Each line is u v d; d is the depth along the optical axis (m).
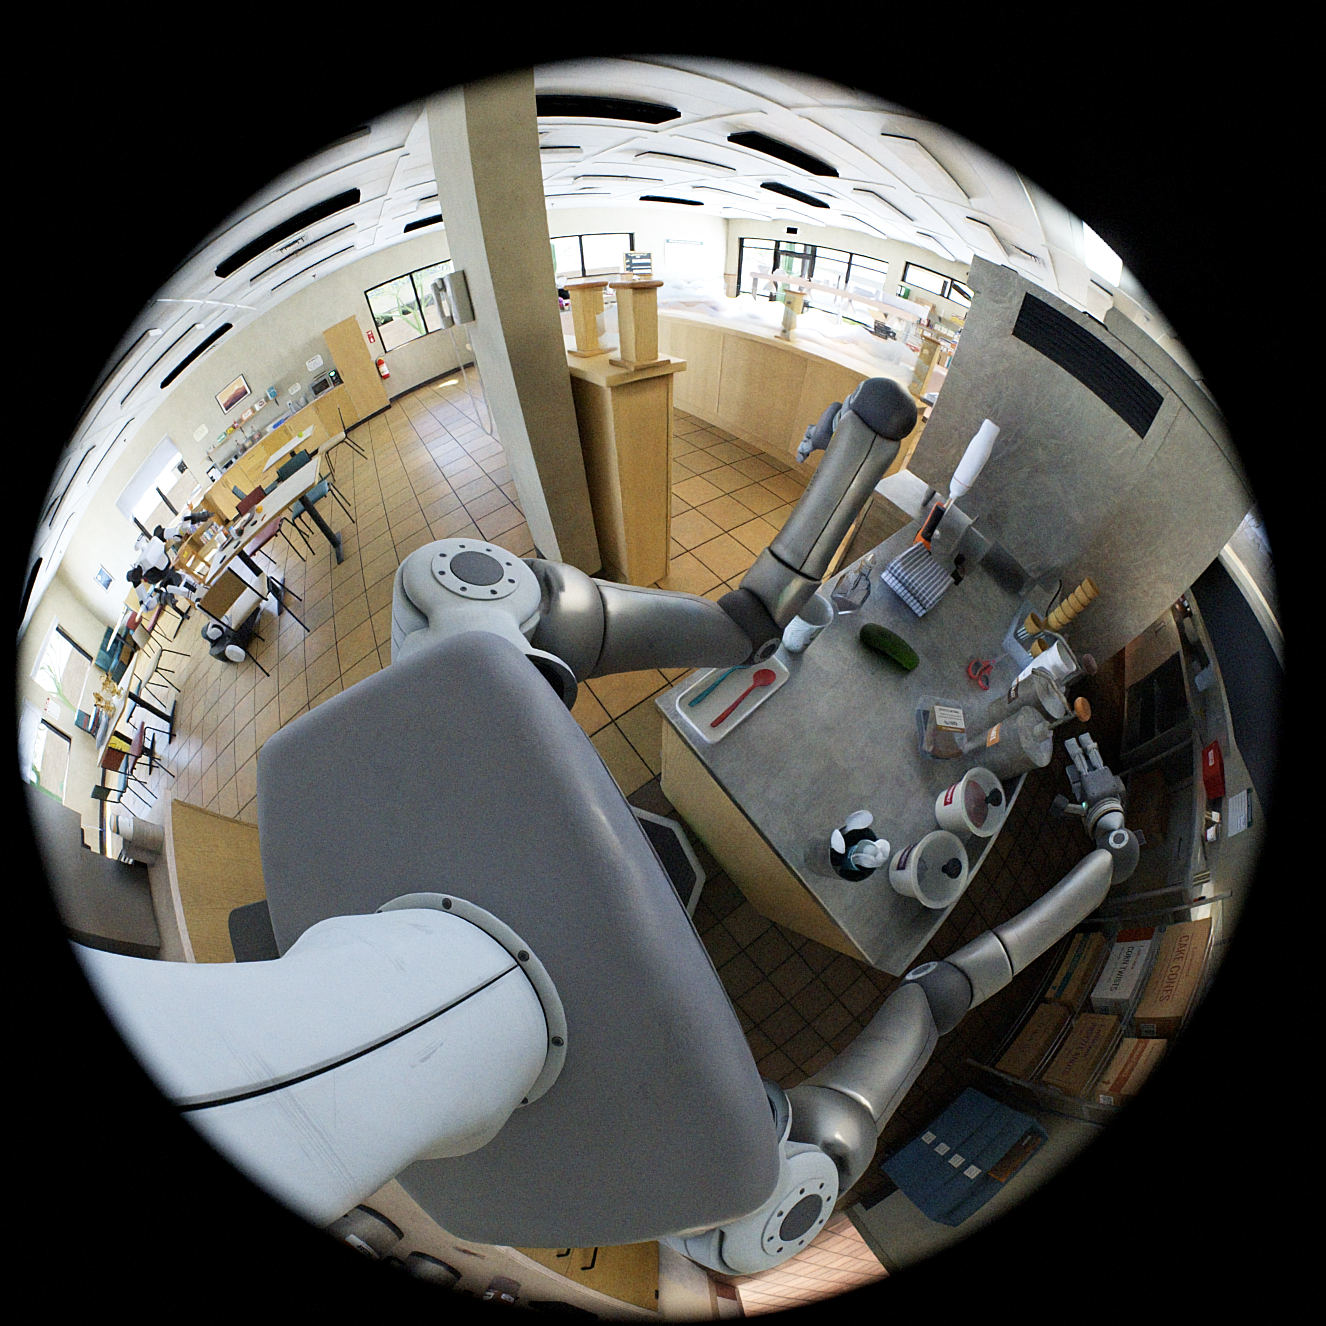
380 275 2.243
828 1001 1.030
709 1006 0.083
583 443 1.325
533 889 0.096
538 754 0.115
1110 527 0.576
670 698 0.651
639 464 1.268
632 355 0.866
